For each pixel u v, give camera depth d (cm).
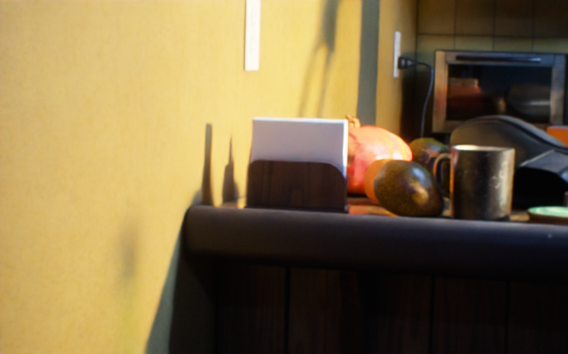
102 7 138.6
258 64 204.0
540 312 175.8
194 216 169.5
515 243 160.0
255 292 184.6
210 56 178.3
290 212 168.3
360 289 173.8
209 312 184.0
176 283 168.5
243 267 184.7
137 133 151.2
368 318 181.2
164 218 162.4
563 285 174.8
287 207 176.7
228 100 188.2
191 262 174.4
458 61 342.8
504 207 172.7
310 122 176.3
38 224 125.2
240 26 192.6
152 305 159.5
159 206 160.3
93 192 138.7
